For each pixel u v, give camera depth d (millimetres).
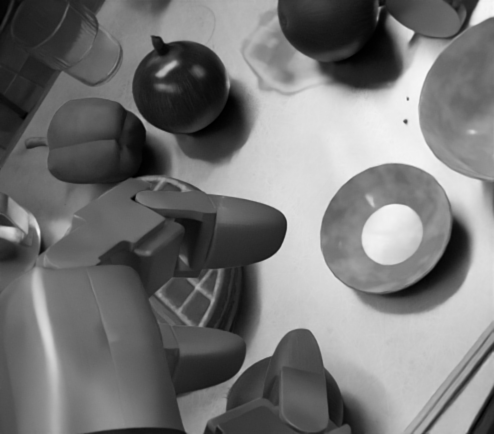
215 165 701
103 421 192
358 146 637
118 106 700
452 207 582
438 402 536
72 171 703
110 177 710
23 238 727
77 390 194
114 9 835
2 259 729
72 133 696
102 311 213
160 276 263
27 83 2361
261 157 680
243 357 322
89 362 200
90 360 200
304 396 251
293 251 635
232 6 754
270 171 671
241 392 529
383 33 661
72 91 825
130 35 810
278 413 247
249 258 290
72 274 222
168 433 193
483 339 536
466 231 571
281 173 665
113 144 689
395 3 616
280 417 244
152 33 795
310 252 627
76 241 240
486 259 557
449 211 557
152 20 801
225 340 317
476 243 564
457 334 550
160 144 741
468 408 530
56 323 206
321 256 621
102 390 196
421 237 579
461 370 537
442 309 561
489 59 568
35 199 798
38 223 785
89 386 196
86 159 694
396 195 597
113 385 198
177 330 311
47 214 783
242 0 751
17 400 202
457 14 593
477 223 569
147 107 675
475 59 566
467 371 534
